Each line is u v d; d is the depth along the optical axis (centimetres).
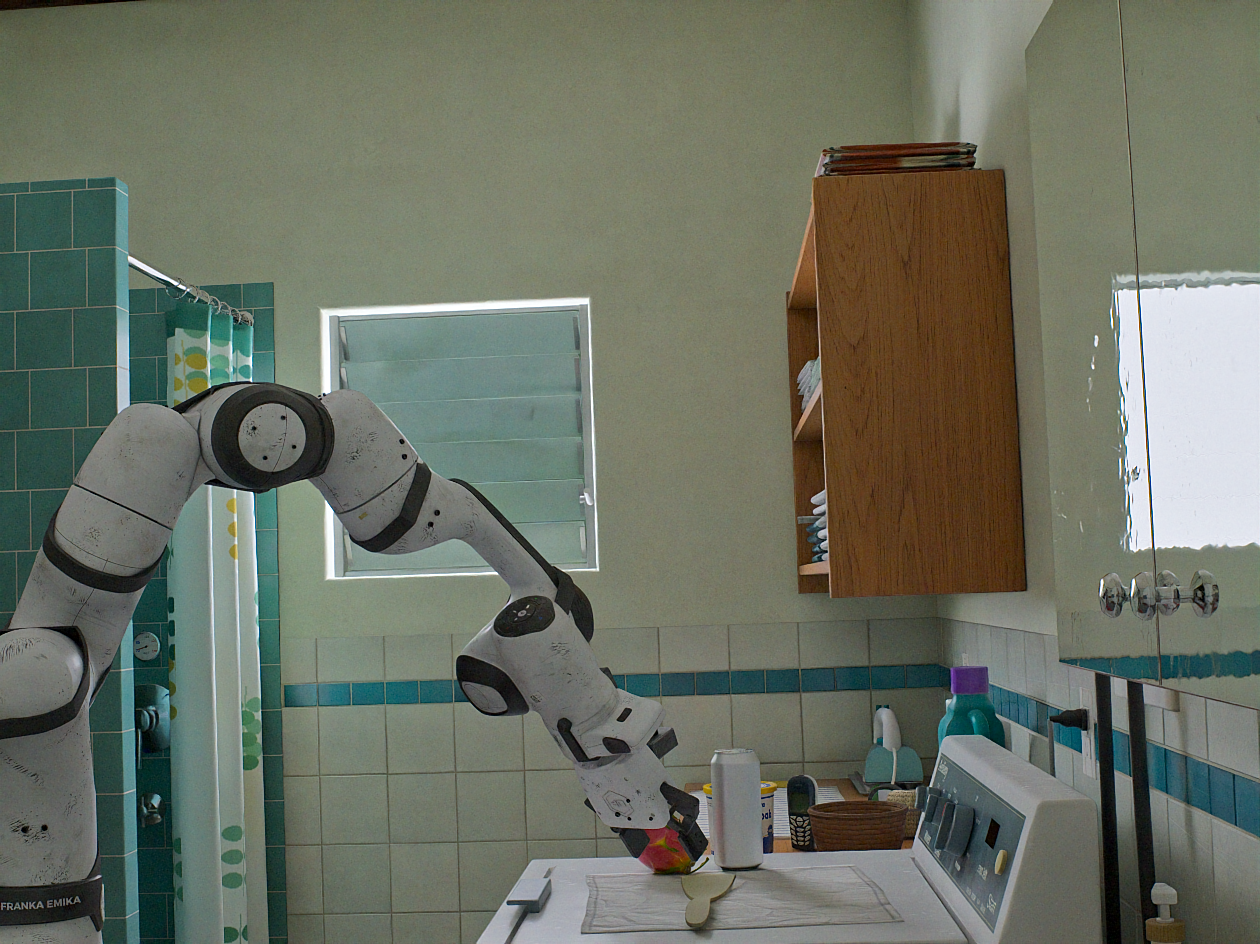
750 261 349.6
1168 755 165.1
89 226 260.3
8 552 257.4
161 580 351.3
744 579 344.9
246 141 357.9
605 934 173.6
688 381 348.5
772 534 345.2
